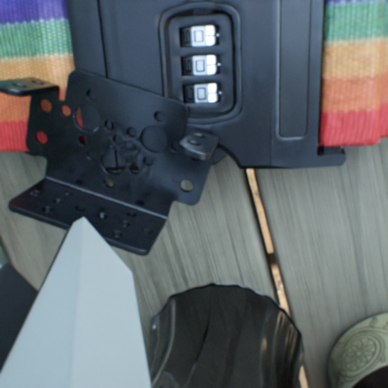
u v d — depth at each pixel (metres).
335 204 0.162
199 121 0.127
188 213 0.173
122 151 0.133
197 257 0.179
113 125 0.133
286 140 0.126
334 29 0.118
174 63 0.125
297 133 0.126
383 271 0.168
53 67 0.132
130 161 0.134
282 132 0.125
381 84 0.124
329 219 0.164
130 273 0.082
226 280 0.180
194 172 0.131
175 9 0.118
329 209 0.163
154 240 0.124
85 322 0.052
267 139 0.126
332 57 0.121
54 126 0.134
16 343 0.054
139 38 0.123
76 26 0.125
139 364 0.059
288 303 0.180
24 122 0.141
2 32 0.132
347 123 0.126
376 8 0.115
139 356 0.061
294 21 0.116
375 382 0.146
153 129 0.131
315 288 0.175
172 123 0.127
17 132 0.142
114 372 0.051
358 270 0.169
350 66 0.121
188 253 0.179
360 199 0.160
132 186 0.137
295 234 0.169
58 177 0.140
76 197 0.135
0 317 0.075
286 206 0.165
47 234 0.187
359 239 0.165
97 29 0.124
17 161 0.178
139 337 0.065
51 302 0.057
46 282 0.063
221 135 0.128
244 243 0.173
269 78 0.121
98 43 0.125
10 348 0.073
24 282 0.083
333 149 0.130
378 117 0.126
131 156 0.133
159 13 0.120
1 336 0.073
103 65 0.127
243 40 0.119
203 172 0.131
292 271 0.174
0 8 0.130
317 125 0.125
